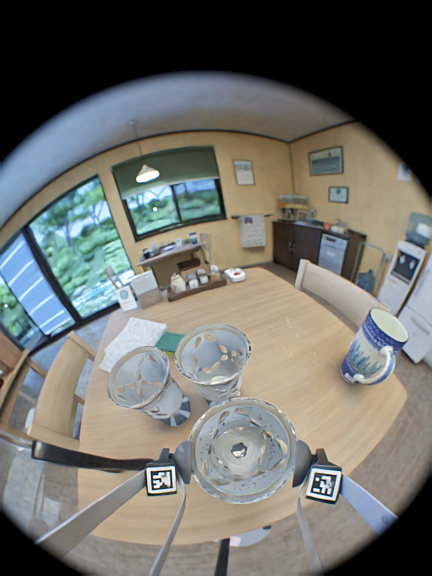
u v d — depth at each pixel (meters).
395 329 0.117
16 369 0.376
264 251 2.372
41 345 2.183
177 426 0.232
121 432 0.231
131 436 0.225
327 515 0.241
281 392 0.239
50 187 0.680
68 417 0.288
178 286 0.543
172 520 0.110
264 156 1.116
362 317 0.302
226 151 1.056
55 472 0.540
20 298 1.403
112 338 0.466
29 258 1.145
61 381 0.325
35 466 0.518
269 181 1.448
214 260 2.305
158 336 0.380
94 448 0.204
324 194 1.113
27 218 0.759
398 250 0.496
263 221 1.794
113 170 0.939
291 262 2.052
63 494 0.416
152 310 0.538
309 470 0.054
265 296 0.465
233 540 0.242
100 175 0.916
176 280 0.533
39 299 1.629
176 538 0.086
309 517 0.277
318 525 0.220
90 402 0.290
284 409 0.215
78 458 0.079
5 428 0.210
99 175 0.910
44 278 1.480
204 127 0.708
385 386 0.157
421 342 0.418
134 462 0.146
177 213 1.668
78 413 0.992
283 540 0.224
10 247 0.830
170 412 0.184
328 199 1.112
